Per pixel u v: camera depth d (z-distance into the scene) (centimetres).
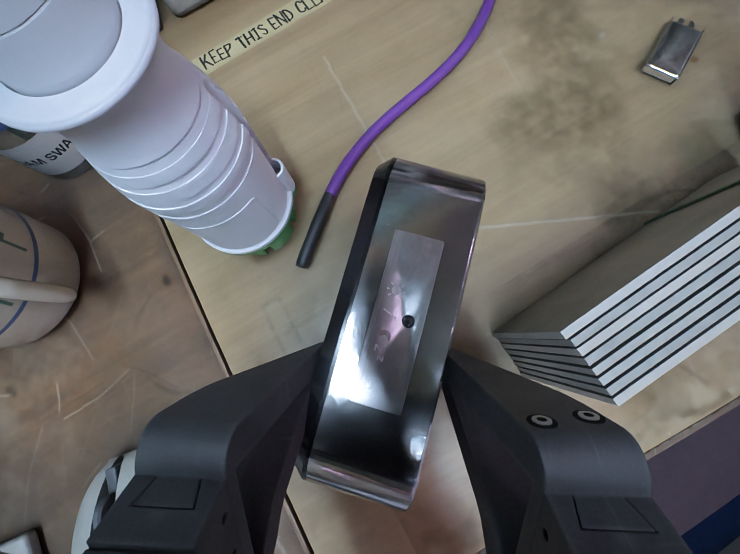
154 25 7.9
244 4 24.8
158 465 6.6
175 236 21.7
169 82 9.2
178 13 24.5
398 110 21.3
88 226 22.4
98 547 5.6
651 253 12.9
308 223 21.1
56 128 7.7
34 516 19.1
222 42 24.3
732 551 17.0
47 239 19.4
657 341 10.9
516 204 20.2
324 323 19.8
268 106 23.0
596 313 11.2
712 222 11.7
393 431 11.3
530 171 20.5
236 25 24.5
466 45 21.7
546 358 13.9
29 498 19.3
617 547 5.4
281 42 23.9
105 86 7.6
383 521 17.5
